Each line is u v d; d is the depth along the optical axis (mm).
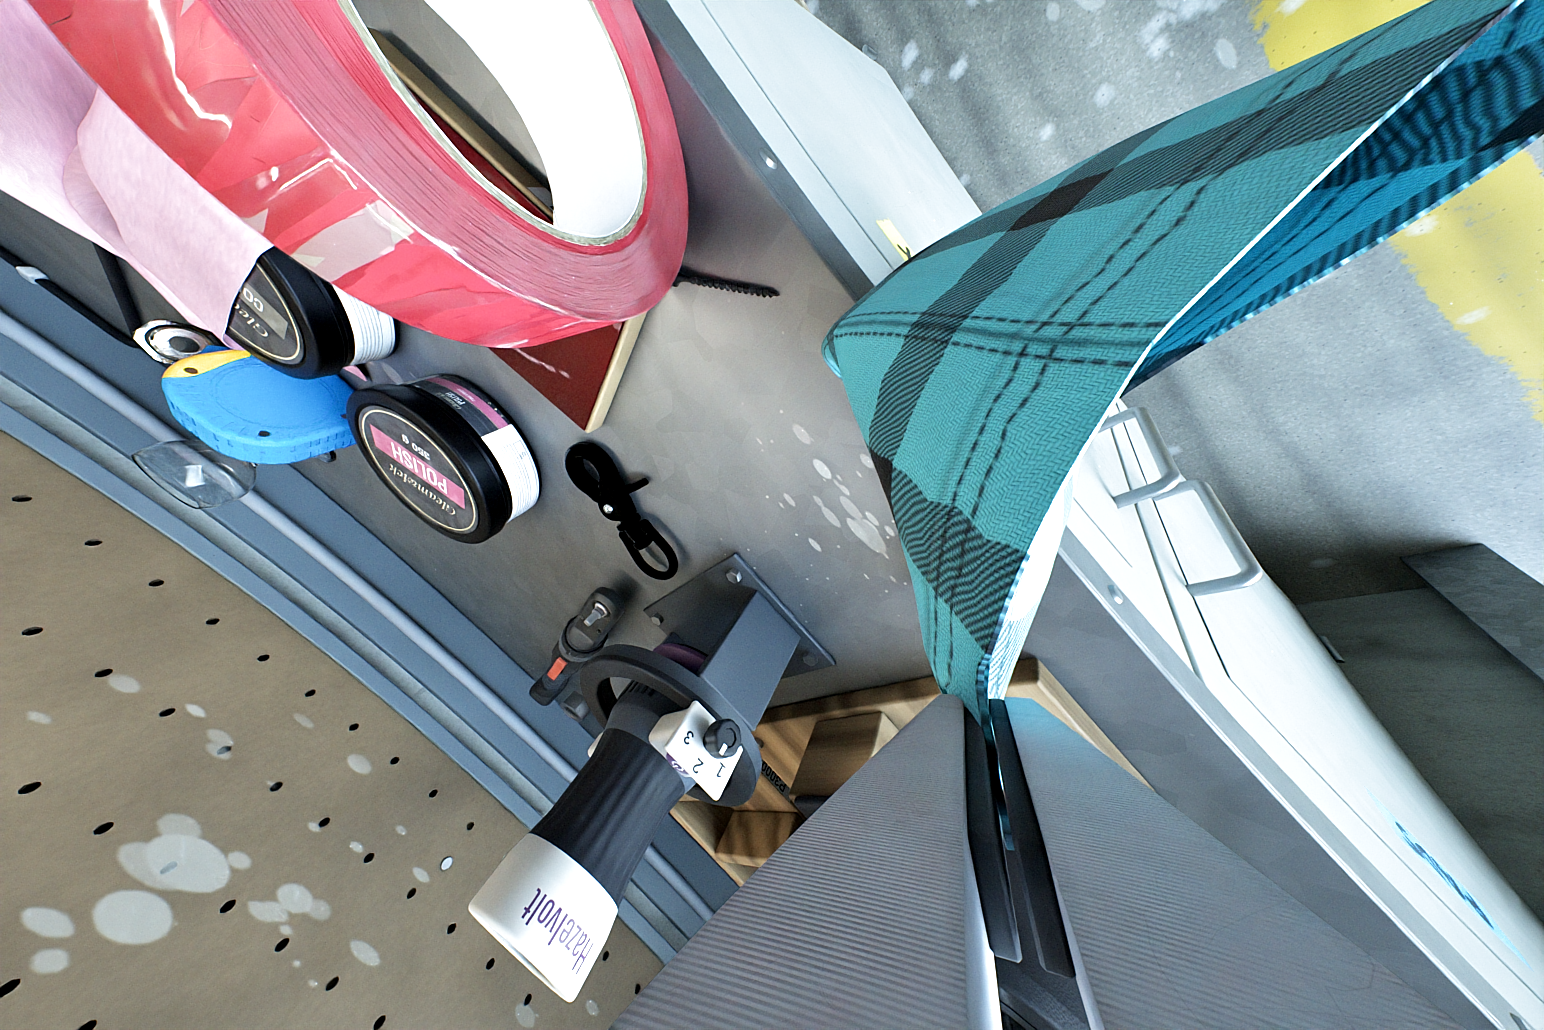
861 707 287
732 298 200
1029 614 83
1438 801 616
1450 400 776
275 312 279
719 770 219
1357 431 826
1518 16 73
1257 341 812
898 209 385
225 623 453
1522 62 73
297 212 108
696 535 295
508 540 414
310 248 117
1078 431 58
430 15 198
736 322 205
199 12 84
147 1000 373
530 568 425
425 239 104
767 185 172
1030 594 85
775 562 275
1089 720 229
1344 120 61
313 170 98
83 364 489
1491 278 710
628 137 159
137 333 409
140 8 89
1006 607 55
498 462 302
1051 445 60
